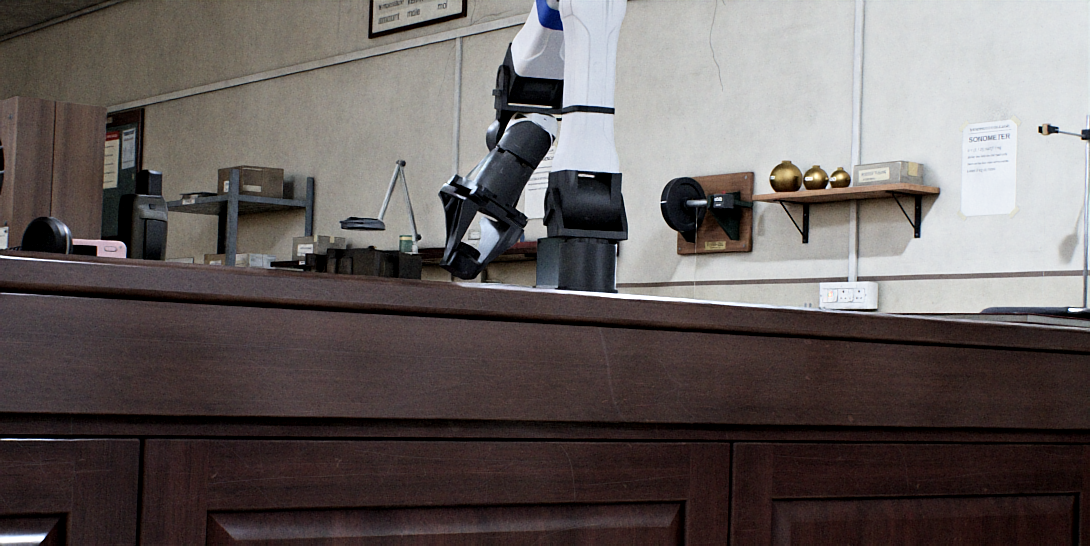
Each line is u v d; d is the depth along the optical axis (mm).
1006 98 5678
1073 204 5460
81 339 1341
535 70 2174
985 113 5739
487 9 7896
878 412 1882
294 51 9194
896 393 1900
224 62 9780
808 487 1845
